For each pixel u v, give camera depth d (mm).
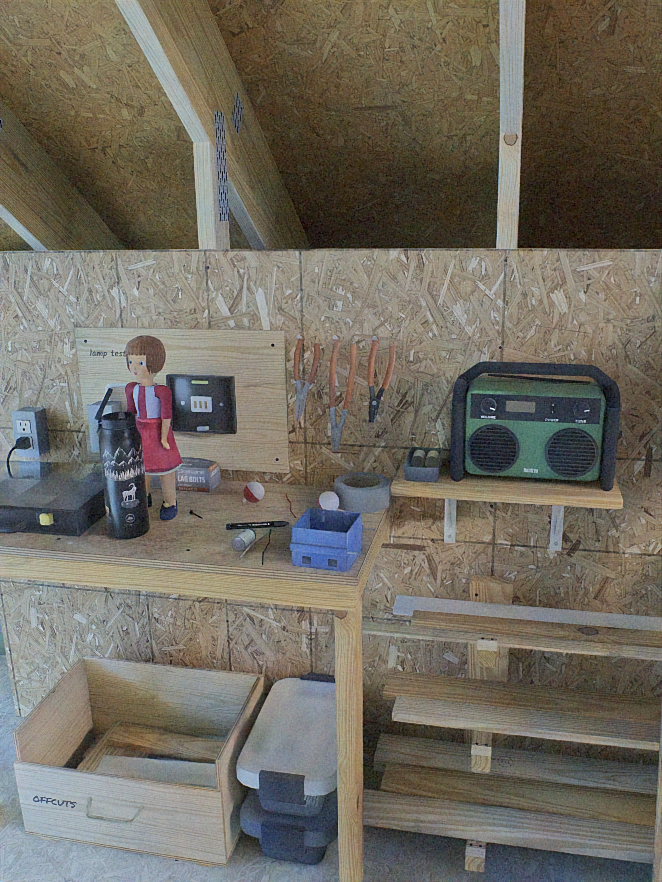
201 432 1752
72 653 2065
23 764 1690
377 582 1815
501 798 1660
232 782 1677
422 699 1711
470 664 1780
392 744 1834
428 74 1709
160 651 2001
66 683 1879
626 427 1598
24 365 1857
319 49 1674
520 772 1735
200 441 1799
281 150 2020
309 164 2064
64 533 1539
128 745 1884
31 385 1868
